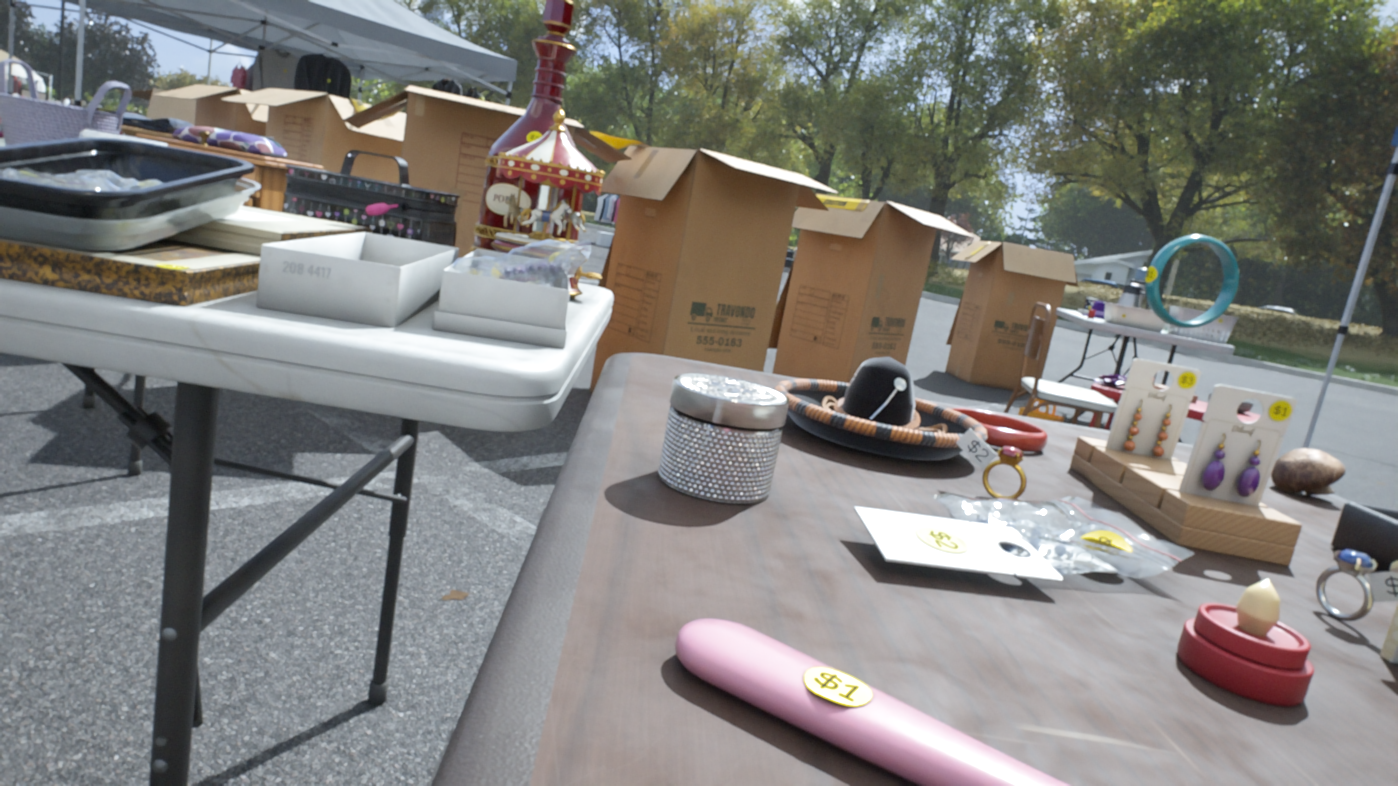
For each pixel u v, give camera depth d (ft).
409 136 9.826
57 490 6.298
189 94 15.426
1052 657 0.909
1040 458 1.967
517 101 150.699
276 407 9.315
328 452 8.177
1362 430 28.675
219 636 4.814
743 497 1.233
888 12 127.146
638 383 1.996
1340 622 1.193
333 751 4.043
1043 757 0.712
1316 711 0.894
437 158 9.967
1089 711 0.805
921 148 112.205
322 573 5.764
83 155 2.393
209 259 2.182
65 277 1.893
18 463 6.648
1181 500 1.448
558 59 3.792
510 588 6.041
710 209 11.378
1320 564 1.481
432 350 1.947
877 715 0.663
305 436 8.524
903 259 15.354
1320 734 0.844
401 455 4.205
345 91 24.789
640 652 0.764
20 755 3.665
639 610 0.845
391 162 14.026
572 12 3.796
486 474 8.365
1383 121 82.141
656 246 11.687
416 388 1.904
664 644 0.787
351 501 7.087
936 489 1.520
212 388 2.096
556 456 9.373
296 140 13.559
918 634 0.906
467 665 4.973
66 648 4.456
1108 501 1.665
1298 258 88.316
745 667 0.707
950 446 1.639
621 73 148.630
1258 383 43.407
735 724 0.679
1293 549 1.425
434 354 1.915
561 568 0.910
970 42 111.869
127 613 4.876
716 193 11.373
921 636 0.903
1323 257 87.225
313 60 23.992
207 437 2.114
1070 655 0.923
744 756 0.639
